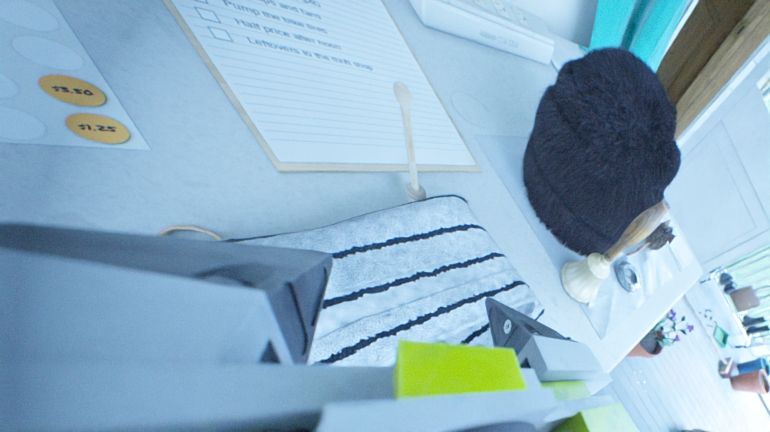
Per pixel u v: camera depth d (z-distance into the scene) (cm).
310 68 21.4
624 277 39.8
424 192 22.3
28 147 13.0
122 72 15.5
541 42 39.6
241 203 17.1
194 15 17.8
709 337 210.0
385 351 17.0
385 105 24.4
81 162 13.8
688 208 153.5
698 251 162.3
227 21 18.9
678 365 176.9
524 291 23.5
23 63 13.5
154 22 16.8
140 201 14.7
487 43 35.2
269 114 18.9
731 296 231.1
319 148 20.3
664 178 27.6
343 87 22.6
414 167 19.6
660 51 54.3
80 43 14.8
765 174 120.7
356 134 22.2
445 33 31.8
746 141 119.6
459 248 21.8
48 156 13.3
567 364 8.9
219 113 17.6
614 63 22.3
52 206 13.0
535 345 8.7
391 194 23.0
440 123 27.6
